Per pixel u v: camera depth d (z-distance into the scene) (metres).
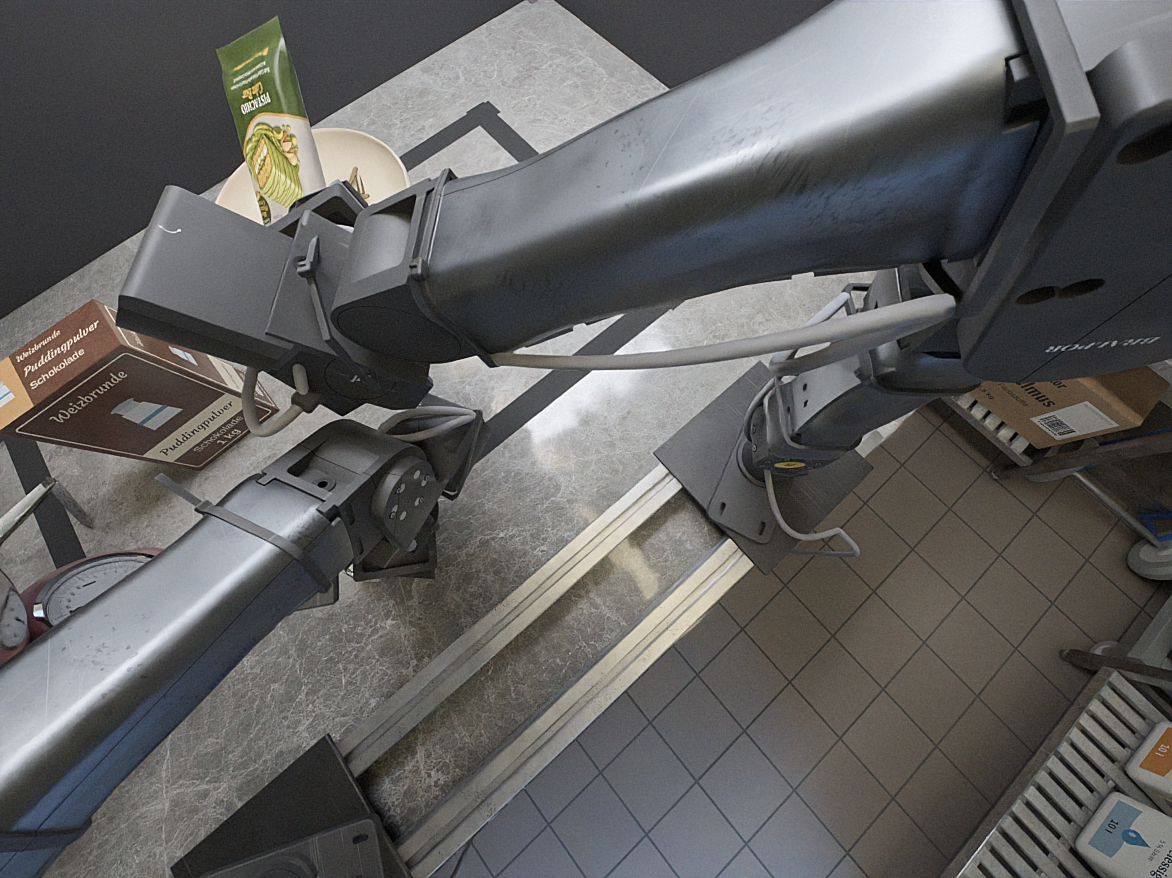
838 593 1.317
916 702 1.229
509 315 0.155
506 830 1.173
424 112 0.721
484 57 0.754
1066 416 1.131
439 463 0.300
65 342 0.387
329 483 0.228
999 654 1.256
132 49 0.527
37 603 0.415
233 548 0.187
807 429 0.293
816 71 0.094
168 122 0.599
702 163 0.104
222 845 0.403
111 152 0.582
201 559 0.181
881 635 1.281
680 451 0.498
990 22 0.074
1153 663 1.106
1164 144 0.064
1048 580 1.308
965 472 1.408
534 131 0.702
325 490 0.216
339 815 0.408
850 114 0.086
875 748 1.201
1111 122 0.063
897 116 0.082
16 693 0.136
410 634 0.494
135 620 0.159
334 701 0.477
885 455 1.432
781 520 0.411
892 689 1.240
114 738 0.142
